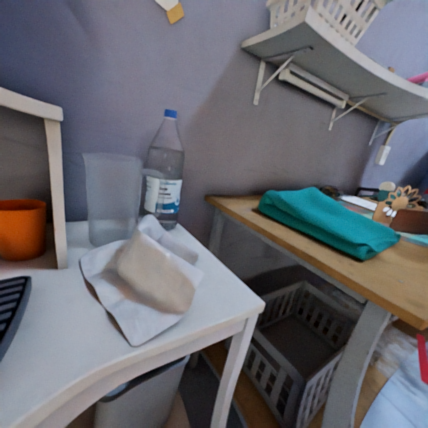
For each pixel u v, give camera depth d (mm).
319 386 705
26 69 449
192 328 324
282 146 912
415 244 650
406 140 1605
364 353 410
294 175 1024
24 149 476
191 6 555
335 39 565
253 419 708
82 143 528
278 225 602
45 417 235
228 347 914
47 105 297
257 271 1138
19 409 227
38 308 309
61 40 459
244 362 835
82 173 552
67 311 310
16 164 479
